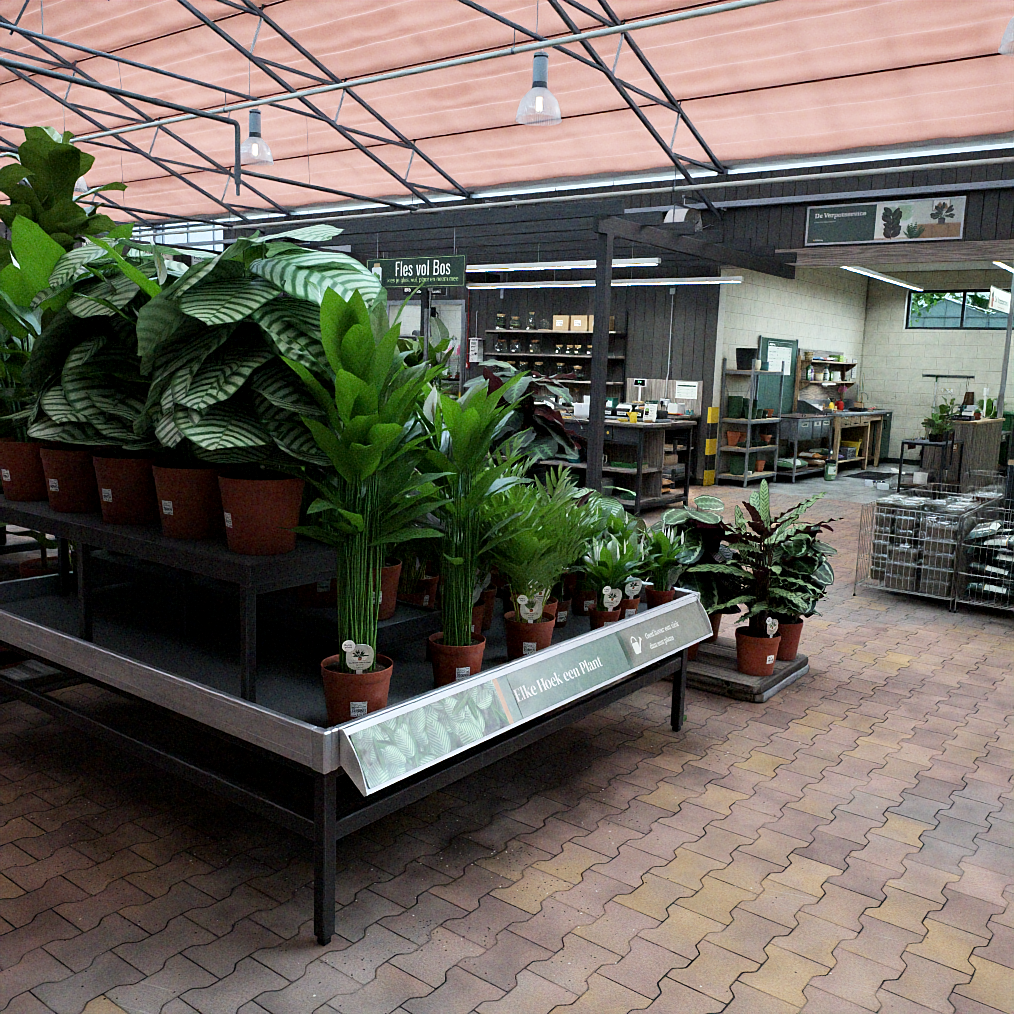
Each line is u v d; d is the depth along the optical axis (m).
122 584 4.008
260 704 2.693
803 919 2.621
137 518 3.044
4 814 3.049
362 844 2.940
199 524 2.839
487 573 3.299
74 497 3.210
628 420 9.905
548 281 12.197
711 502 4.617
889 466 15.848
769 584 4.472
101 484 3.029
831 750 3.805
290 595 3.275
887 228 10.645
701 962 2.415
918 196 10.429
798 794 3.397
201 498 2.820
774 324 13.426
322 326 2.299
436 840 2.981
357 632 2.495
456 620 2.884
